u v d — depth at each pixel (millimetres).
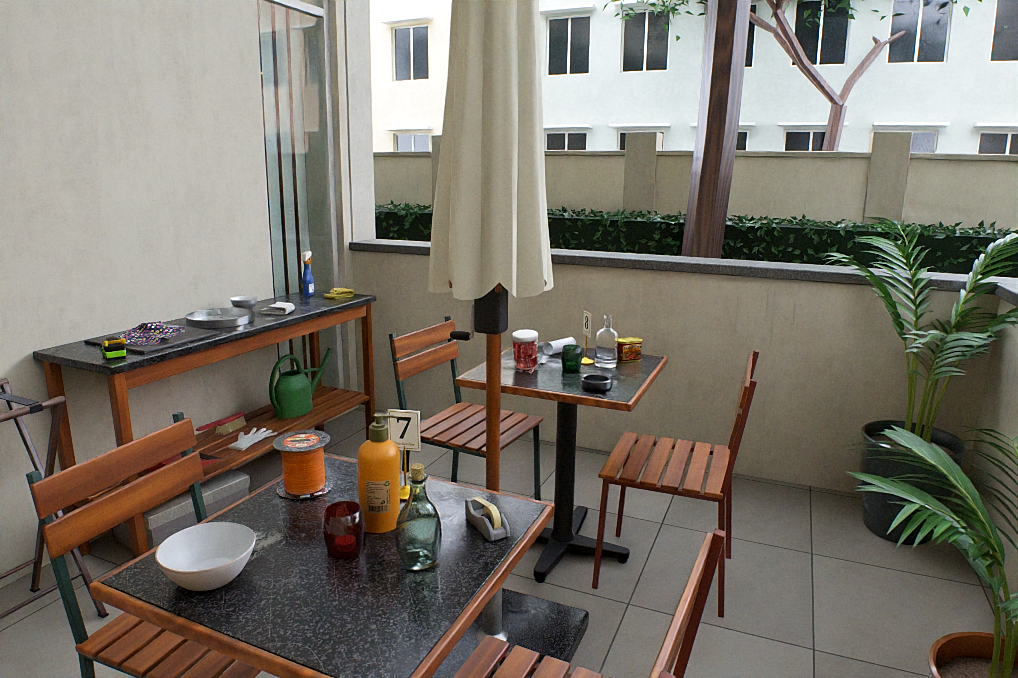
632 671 1912
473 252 1598
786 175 6439
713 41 5250
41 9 2148
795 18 15527
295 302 3203
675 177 6873
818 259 5799
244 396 3228
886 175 6036
